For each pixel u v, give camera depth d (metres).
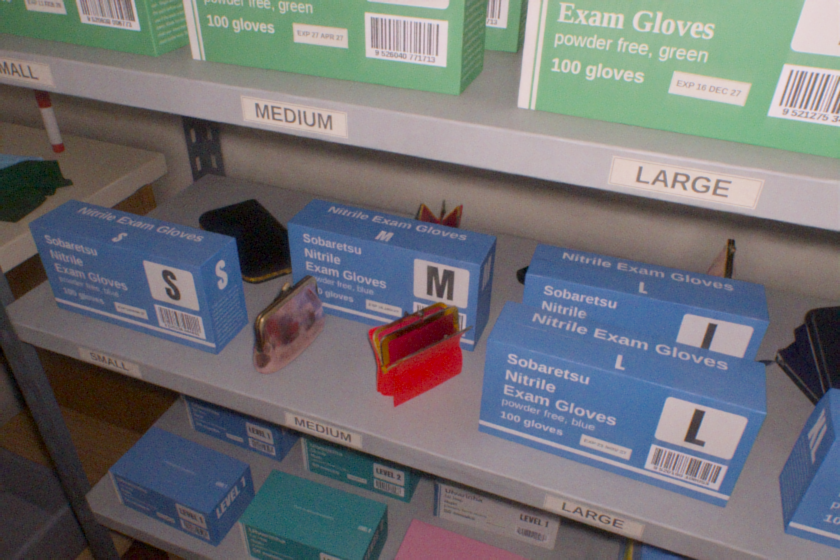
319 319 0.777
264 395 0.710
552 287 0.691
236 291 0.770
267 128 0.514
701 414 0.557
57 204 0.988
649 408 0.575
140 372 0.762
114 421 1.645
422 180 1.008
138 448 1.020
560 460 0.644
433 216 0.918
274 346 0.719
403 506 1.033
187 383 0.740
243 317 0.796
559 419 0.622
